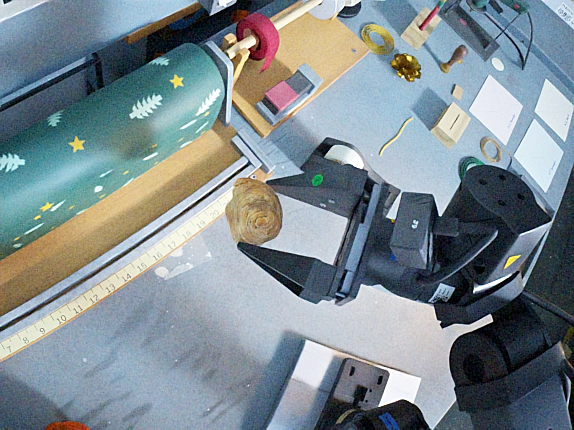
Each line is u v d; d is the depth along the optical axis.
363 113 0.692
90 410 0.365
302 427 0.357
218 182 0.560
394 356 0.428
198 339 0.441
